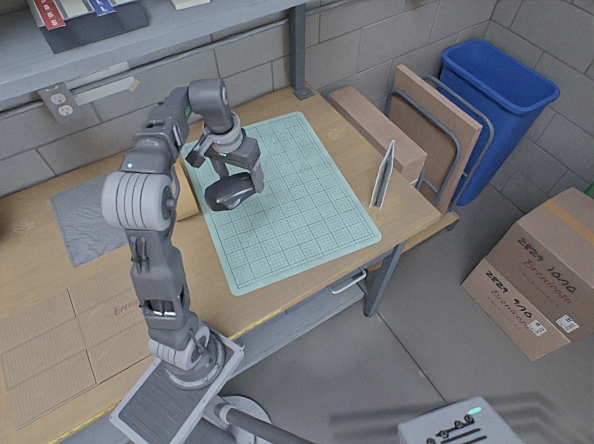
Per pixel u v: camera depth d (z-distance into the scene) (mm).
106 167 1255
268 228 1116
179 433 756
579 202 1529
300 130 1341
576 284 1373
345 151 1286
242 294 1004
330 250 1074
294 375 1750
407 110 1774
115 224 469
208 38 1189
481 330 1858
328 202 1166
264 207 1158
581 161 1818
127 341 932
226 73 1312
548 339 1612
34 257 1071
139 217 459
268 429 639
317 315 1730
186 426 762
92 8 727
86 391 876
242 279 1027
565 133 1824
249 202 1169
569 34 1624
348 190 1191
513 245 1544
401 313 1908
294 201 1169
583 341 1825
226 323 962
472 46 1902
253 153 744
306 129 1343
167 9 839
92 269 1049
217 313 977
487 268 1744
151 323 611
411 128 1818
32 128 1102
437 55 1874
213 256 1069
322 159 1264
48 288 1019
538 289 1533
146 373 818
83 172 1244
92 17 738
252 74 1373
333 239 1093
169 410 778
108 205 453
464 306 1926
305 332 1720
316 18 1347
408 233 1107
